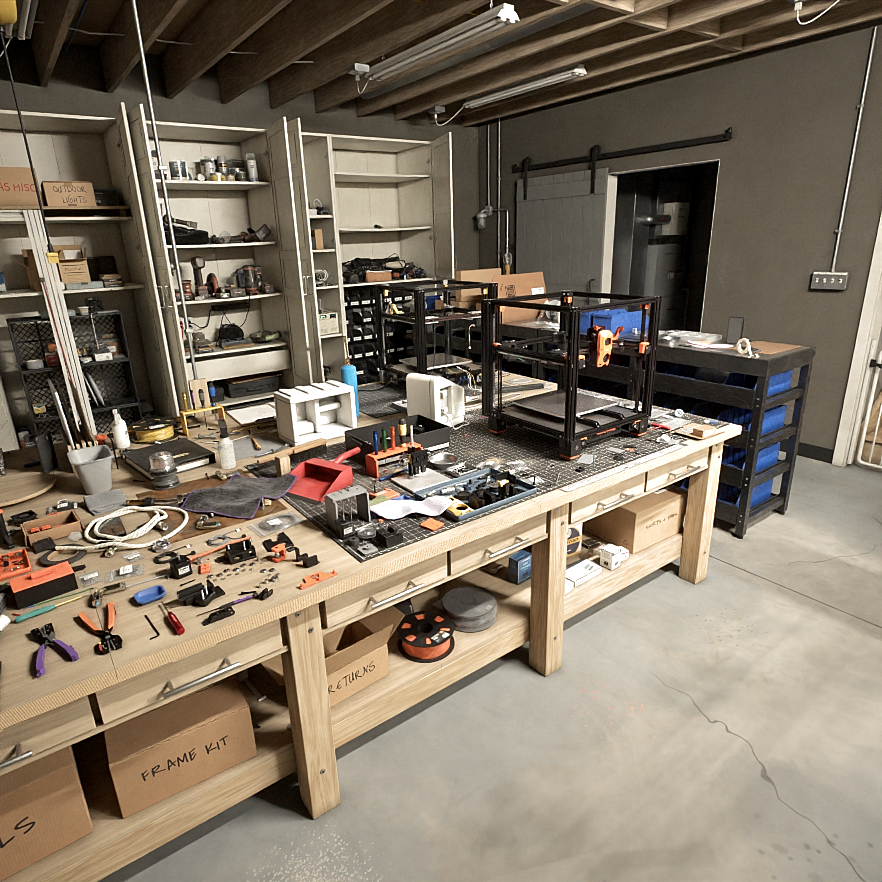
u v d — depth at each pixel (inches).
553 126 210.74
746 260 167.08
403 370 130.66
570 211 210.18
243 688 74.84
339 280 196.60
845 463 157.95
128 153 141.17
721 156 166.52
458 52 140.96
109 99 167.21
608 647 92.64
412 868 61.17
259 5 114.88
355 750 75.54
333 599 60.90
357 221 219.05
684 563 108.96
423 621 82.45
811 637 93.30
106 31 151.14
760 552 118.08
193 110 180.04
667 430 98.63
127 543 67.44
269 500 75.92
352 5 117.19
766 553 117.65
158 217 143.48
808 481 149.90
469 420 107.65
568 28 133.43
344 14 120.06
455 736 77.13
